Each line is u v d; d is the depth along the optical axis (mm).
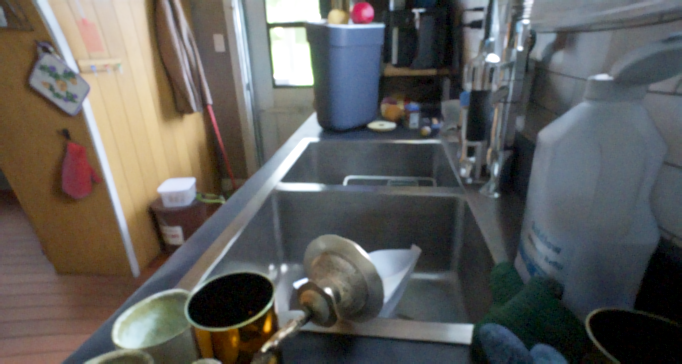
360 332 410
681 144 391
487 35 479
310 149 1168
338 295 380
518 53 622
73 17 1683
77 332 1704
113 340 336
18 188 1918
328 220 811
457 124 606
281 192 801
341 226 813
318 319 362
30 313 1856
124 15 1963
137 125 2065
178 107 2364
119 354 323
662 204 407
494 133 688
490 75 491
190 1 2571
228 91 2783
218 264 559
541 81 709
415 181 1117
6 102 1735
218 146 2973
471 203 705
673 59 302
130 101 2007
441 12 1764
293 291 518
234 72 2701
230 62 2696
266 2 2630
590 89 355
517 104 658
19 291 2023
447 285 795
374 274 375
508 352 307
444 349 389
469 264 692
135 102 2046
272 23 2668
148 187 2169
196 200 2189
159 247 2285
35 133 1780
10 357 1636
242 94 2757
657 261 380
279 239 839
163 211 2064
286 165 954
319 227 822
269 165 966
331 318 369
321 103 1259
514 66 631
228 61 2695
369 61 1242
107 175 1834
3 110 1753
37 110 1731
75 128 1741
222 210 719
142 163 2113
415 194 759
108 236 1970
